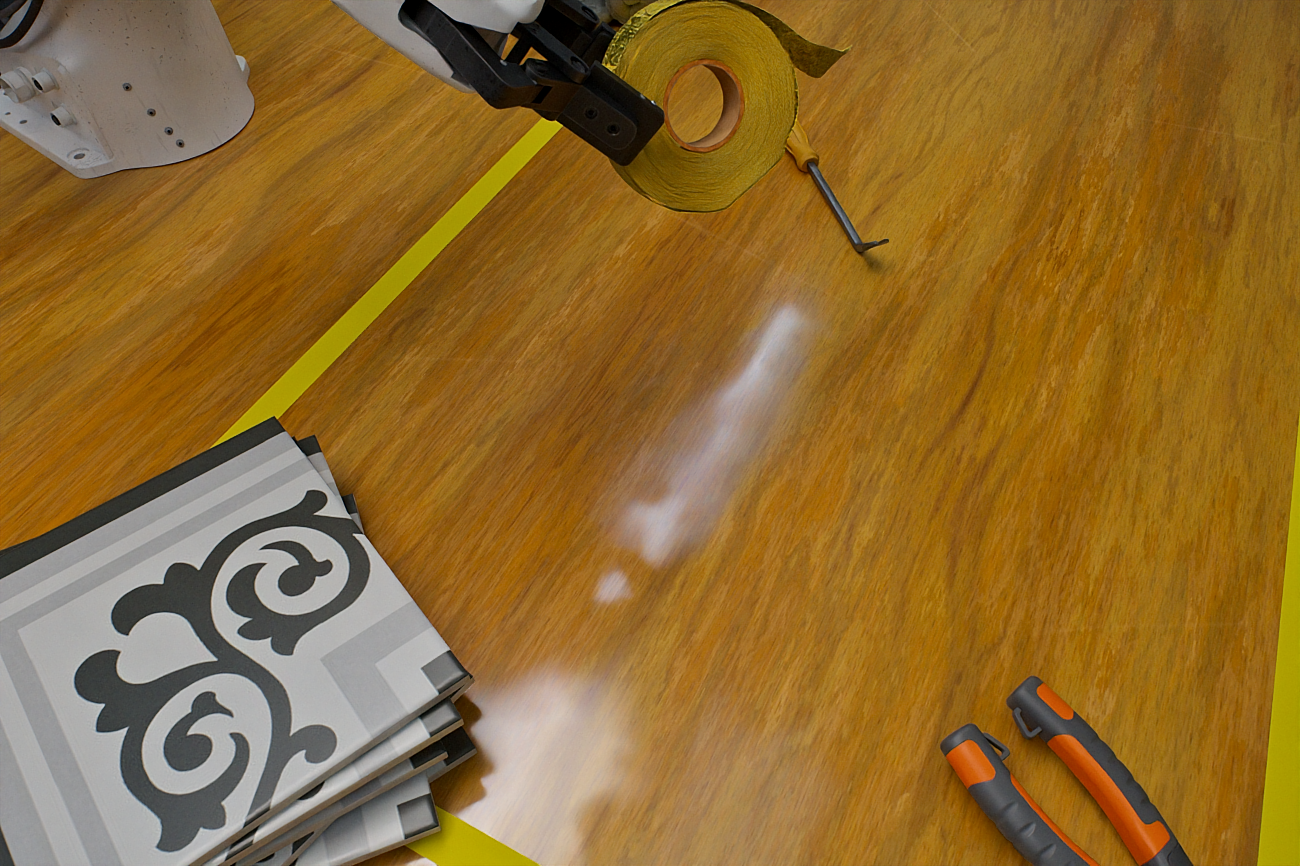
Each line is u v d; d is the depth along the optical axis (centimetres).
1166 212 75.0
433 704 44.6
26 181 78.4
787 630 52.5
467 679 45.2
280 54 90.6
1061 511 57.3
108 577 48.3
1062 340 66.3
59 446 60.9
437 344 66.4
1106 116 83.3
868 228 74.0
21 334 67.2
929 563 55.1
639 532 56.5
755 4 96.0
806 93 85.9
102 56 73.5
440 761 47.2
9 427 61.9
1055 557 55.3
